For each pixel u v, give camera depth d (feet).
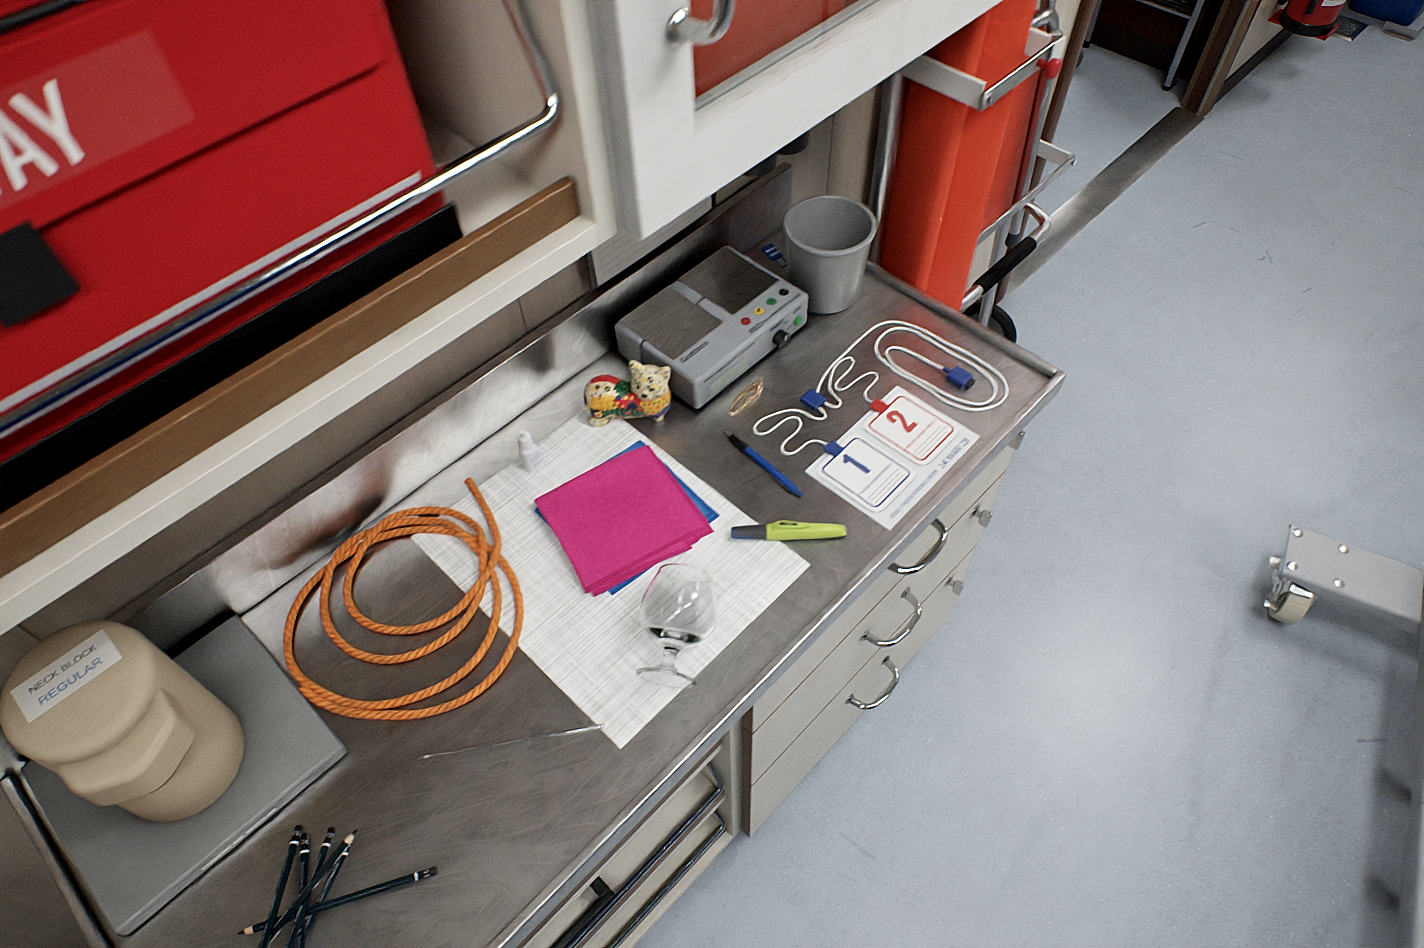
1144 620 6.143
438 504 3.645
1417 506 6.622
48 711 2.468
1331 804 5.408
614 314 3.995
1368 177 8.858
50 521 1.505
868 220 4.038
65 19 1.192
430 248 1.865
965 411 3.858
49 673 2.533
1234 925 5.042
